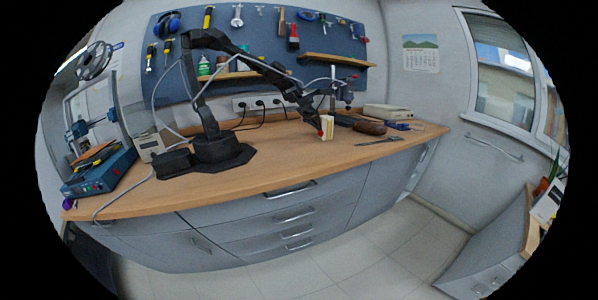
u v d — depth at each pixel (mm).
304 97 469
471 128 650
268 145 511
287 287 523
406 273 512
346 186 534
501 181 472
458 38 369
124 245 214
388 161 590
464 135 670
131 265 323
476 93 534
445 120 811
